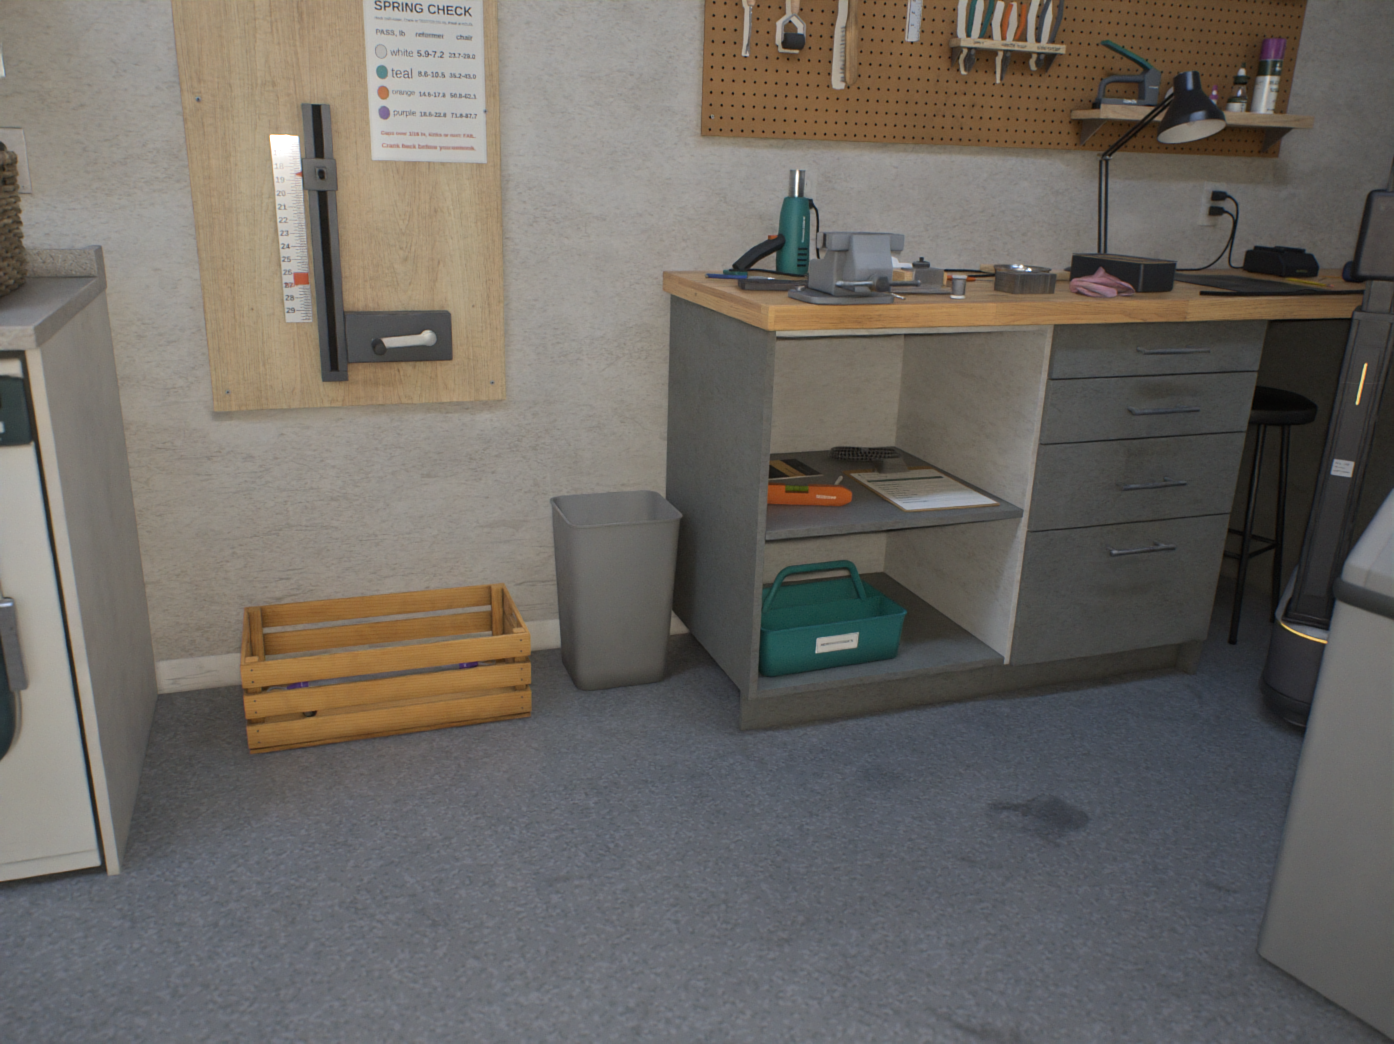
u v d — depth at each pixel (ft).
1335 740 5.091
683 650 8.924
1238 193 9.809
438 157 7.453
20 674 5.430
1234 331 7.770
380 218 7.453
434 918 5.728
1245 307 7.633
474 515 8.374
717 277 7.738
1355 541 9.588
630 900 5.915
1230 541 10.888
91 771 5.914
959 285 7.025
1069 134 8.988
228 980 5.259
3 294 5.758
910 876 6.189
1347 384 7.205
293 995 5.180
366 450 7.958
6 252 5.902
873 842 6.487
